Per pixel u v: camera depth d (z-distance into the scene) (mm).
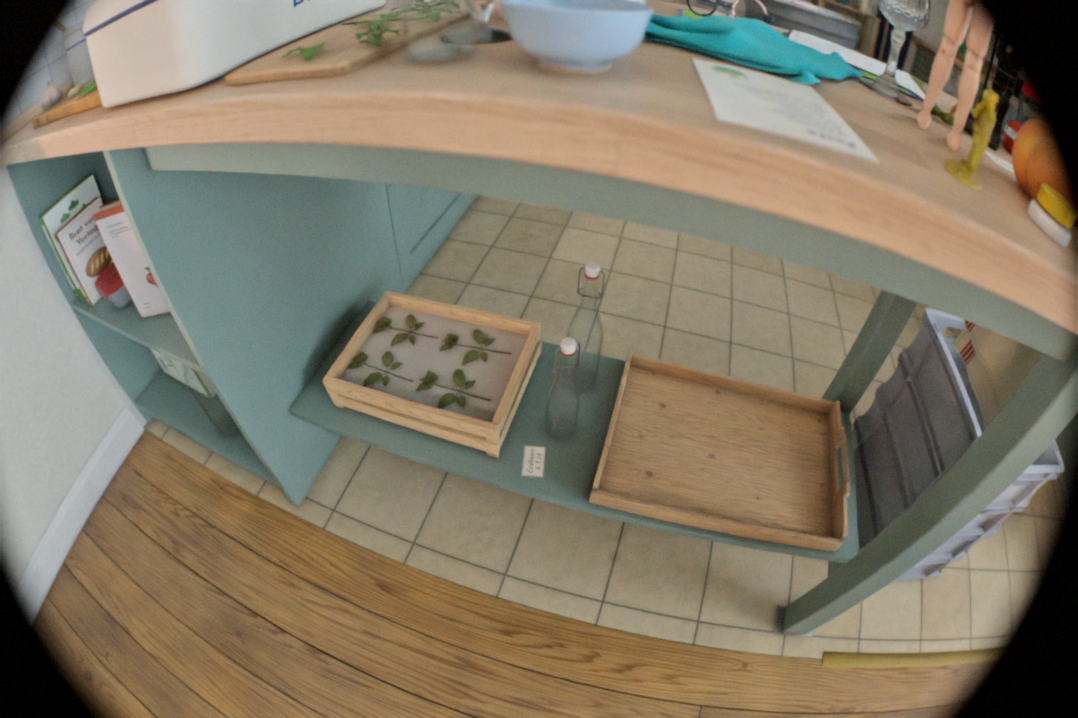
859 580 604
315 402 951
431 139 289
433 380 914
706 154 244
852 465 837
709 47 354
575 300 1507
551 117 258
